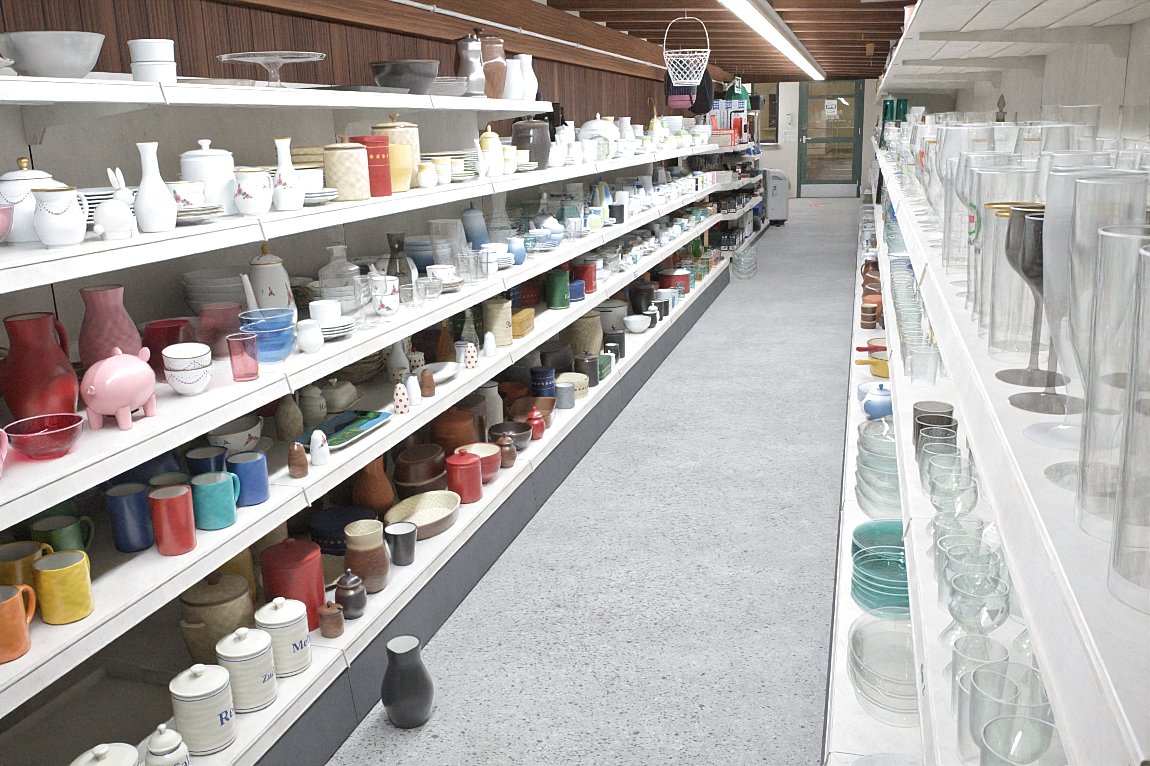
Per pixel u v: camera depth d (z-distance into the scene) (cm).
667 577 295.5
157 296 250.7
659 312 579.1
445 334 333.1
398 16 381.3
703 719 224.0
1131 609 45.5
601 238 451.2
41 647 146.8
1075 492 60.0
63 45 179.9
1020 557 58.0
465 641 261.9
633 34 782.8
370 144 252.4
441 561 271.5
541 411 399.6
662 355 562.5
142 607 164.0
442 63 437.2
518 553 315.7
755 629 263.3
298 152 265.8
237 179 203.7
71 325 223.2
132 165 239.8
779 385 506.9
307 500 212.6
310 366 215.2
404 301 289.0
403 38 399.3
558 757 212.0
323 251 328.3
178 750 172.8
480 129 454.6
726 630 263.3
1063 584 48.9
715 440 422.1
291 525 280.0
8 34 176.5
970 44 315.5
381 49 381.6
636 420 454.5
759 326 655.2
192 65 274.5
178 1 267.4
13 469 149.5
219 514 189.1
